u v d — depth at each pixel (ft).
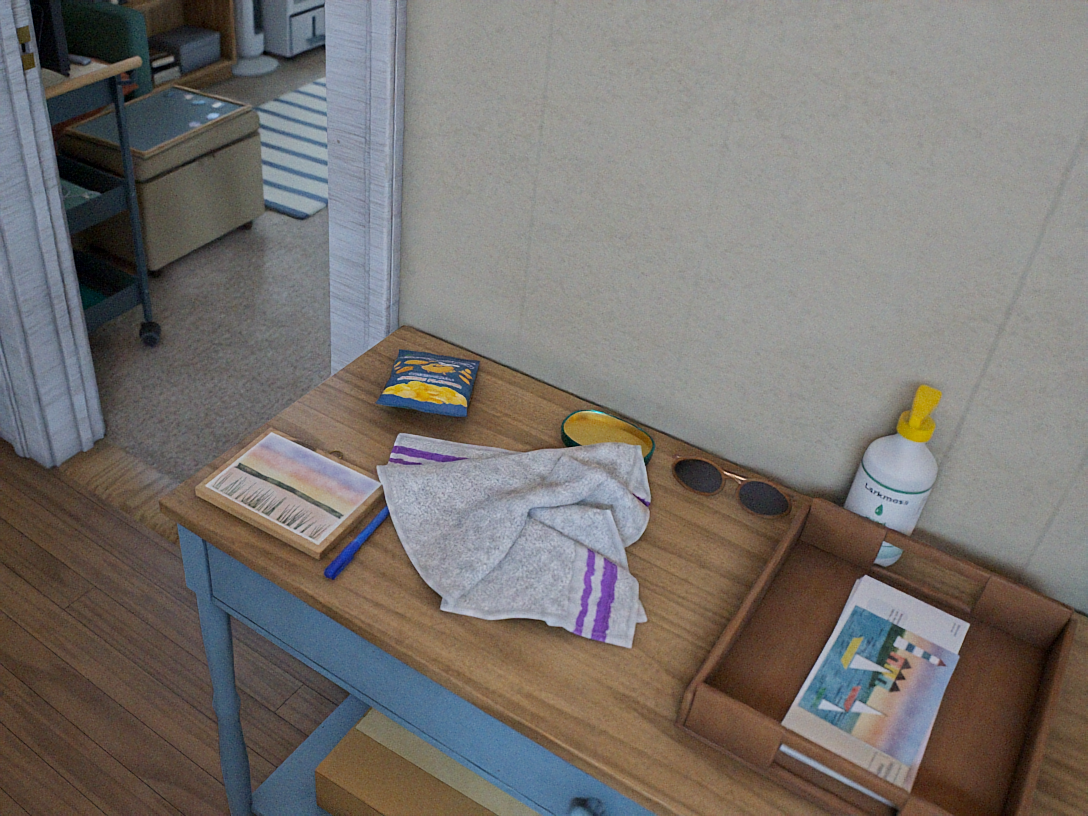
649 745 2.796
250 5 14.411
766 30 3.020
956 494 3.344
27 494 7.517
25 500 7.465
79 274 9.340
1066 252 2.779
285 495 3.560
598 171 3.634
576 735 2.825
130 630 6.493
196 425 8.193
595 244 3.794
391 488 3.552
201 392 8.550
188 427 8.172
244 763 4.556
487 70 3.717
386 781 4.562
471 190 4.036
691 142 3.355
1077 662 3.007
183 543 3.720
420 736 3.351
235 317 9.490
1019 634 3.053
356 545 3.378
